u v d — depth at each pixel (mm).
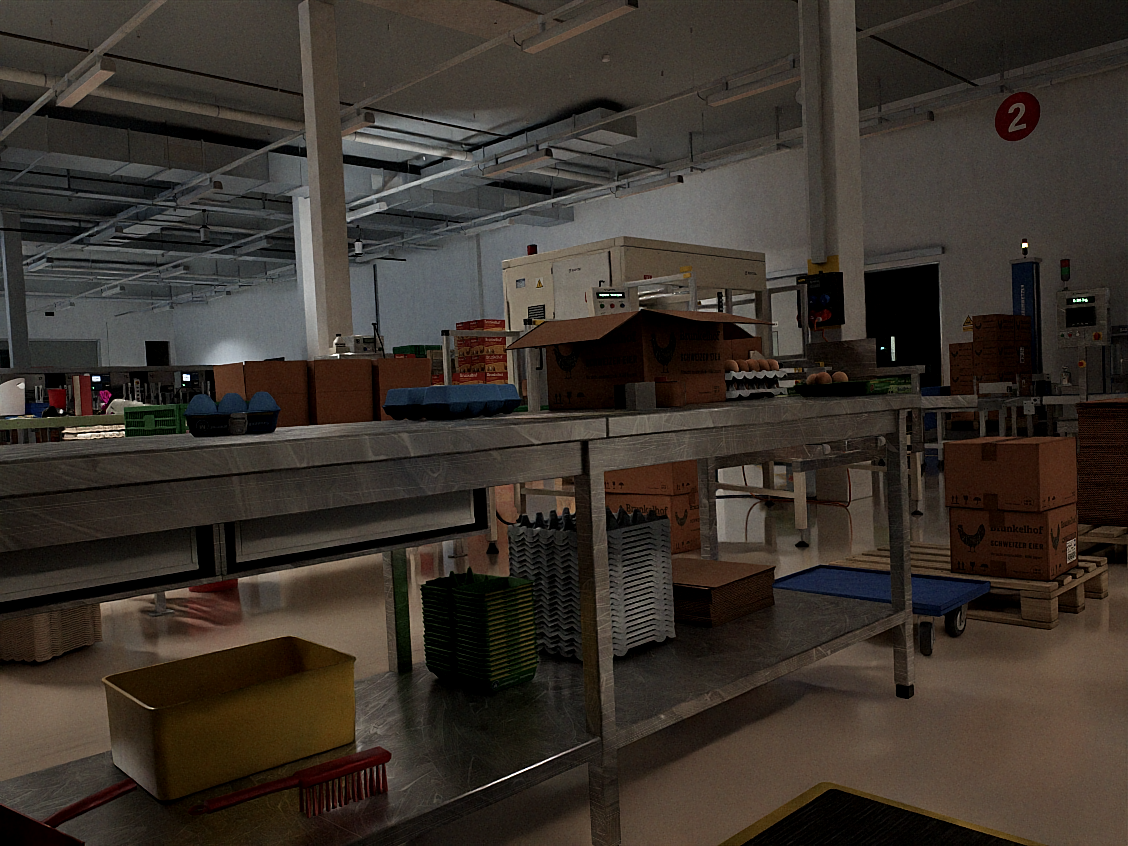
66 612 3312
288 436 1313
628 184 17858
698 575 2485
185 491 1142
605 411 1956
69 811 1260
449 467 1421
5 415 4987
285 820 1368
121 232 19084
